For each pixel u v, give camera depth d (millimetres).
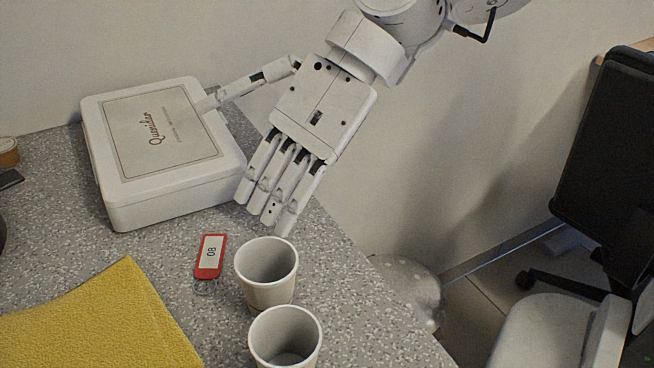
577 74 1328
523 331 1081
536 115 1340
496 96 1199
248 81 527
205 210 578
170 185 537
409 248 1396
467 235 1530
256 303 447
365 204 1178
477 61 1091
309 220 569
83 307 461
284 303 456
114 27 671
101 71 695
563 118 1423
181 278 504
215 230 555
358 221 1202
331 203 1112
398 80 535
